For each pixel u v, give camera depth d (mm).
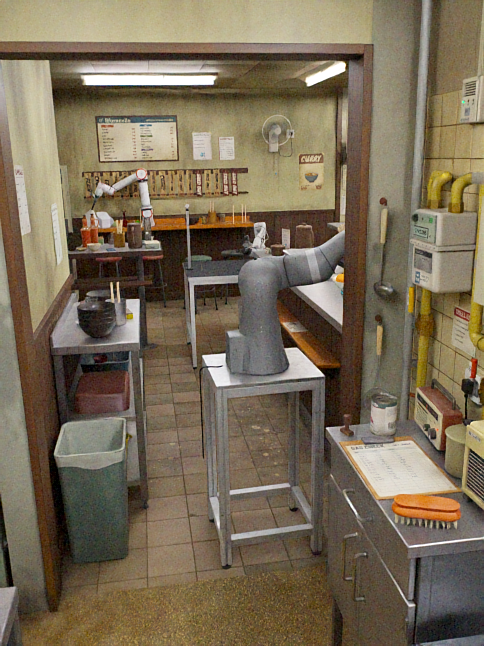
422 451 1682
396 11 1932
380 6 1921
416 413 1851
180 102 6716
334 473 1837
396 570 1390
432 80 1976
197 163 6917
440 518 1323
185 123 6783
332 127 7051
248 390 2319
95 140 6680
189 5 1832
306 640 2132
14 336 2011
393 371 2268
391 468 1594
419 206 2026
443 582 1330
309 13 1892
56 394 2760
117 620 2243
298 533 2535
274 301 2347
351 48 1925
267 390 2335
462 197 1689
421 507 1330
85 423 2713
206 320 6331
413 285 2096
